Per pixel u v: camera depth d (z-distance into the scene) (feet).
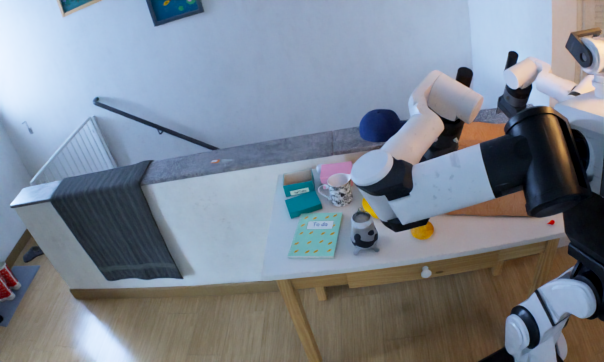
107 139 9.728
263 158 5.546
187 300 7.268
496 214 3.951
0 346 6.894
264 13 7.773
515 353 3.372
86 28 7.992
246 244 6.451
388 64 8.248
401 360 5.414
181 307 7.150
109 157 9.836
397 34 7.848
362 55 8.178
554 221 3.639
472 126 3.938
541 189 1.662
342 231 4.361
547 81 3.234
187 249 6.622
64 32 8.034
